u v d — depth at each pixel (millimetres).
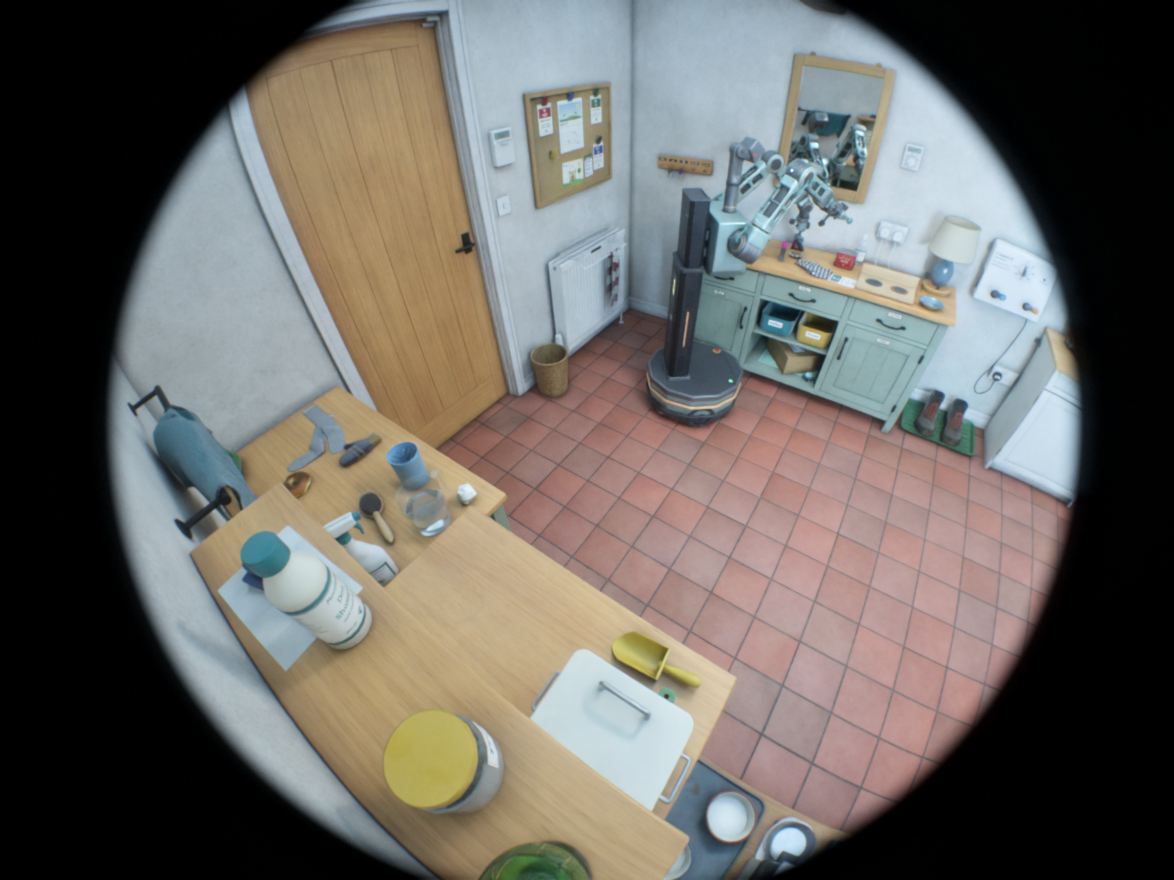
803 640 1616
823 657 1561
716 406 2376
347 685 420
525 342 2633
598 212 2722
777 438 2418
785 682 1508
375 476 1333
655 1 2064
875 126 1868
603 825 331
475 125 1720
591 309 2872
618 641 841
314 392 1638
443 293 2067
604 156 2514
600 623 870
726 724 1420
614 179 2717
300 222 1398
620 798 347
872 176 2039
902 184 1974
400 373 2039
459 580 948
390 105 1472
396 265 1795
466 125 1692
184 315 1148
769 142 2238
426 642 456
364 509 1218
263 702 367
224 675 335
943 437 2318
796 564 1857
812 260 2308
